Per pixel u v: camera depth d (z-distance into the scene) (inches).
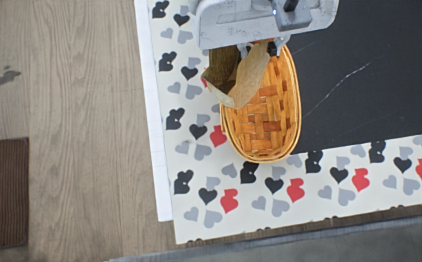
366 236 56.06
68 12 66.62
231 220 28.57
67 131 60.23
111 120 60.86
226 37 19.12
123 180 58.05
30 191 57.39
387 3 34.33
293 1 14.57
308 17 15.33
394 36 33.34
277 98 31.01
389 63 32.56
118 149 59.47
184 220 28.53
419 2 34.40
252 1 17.79
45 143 59.61
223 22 18.42
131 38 65.27
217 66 23.31
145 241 55.47
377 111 31.25
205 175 29.55
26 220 55.75
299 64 32.42
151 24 33.44
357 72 32.27
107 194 57.40
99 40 65.08
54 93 62.11
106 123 60.71
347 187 29.41
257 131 30.54
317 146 30.31
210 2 17.31
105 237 55.56
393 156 30.19
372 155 30.19
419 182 29.60
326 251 55.37
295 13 15.33
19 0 67.22
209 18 17.88
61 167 58.53
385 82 32.03
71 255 54.77
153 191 57.62
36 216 56.32
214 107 31.22
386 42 33.15
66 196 57.24
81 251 54.95
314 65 32.41
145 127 60.59
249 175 29.59
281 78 31.01
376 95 31.67
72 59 63.96
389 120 31.03
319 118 31.01
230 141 27.86
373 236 56.07
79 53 64.30
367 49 32.93
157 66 32.25
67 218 56.29
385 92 31.76
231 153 30.09
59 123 60.61
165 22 33.51
